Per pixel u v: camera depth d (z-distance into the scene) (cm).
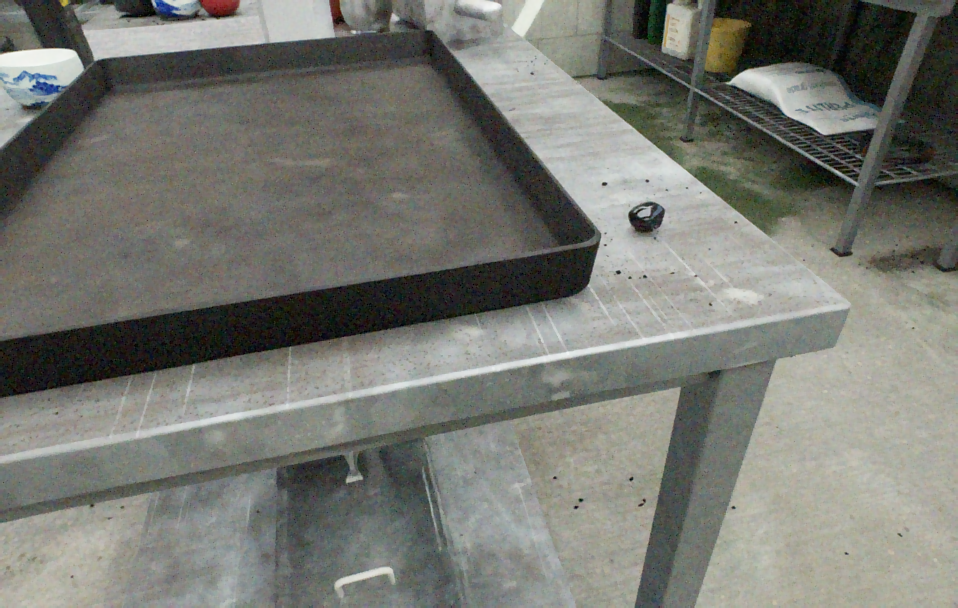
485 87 70.7
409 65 77.6
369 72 75.4
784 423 137.8
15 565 114.9
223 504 96.0
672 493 49.4
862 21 257.2
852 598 105.1
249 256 40.5
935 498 120.8
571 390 33.7
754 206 222.2
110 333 29.5
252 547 89.8
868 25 254.6
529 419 140.5
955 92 223.4
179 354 31.4
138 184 50.3
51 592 110.2
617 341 32.9
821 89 233.3
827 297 35.7
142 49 88.4
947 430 134.8
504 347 32.8
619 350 32.7
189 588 84.8
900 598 105.1
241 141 57.5
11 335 28.3
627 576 109.6
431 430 37.0
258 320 31.2
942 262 184.8
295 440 30.9
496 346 32.8
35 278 39.0
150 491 34.5
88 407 30.0
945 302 172.5
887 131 169.6
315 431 30.9
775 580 108.2
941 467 126.8
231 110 64.9
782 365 153.3
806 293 36.0
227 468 34.8
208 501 96.5
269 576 86.0
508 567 86.1
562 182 49.5
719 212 44.5
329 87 70.8
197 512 94.9
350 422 31.1
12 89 65.9
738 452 44.5
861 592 105.9
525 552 87.9
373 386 30.6
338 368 31.8
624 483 125.7
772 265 38.6
